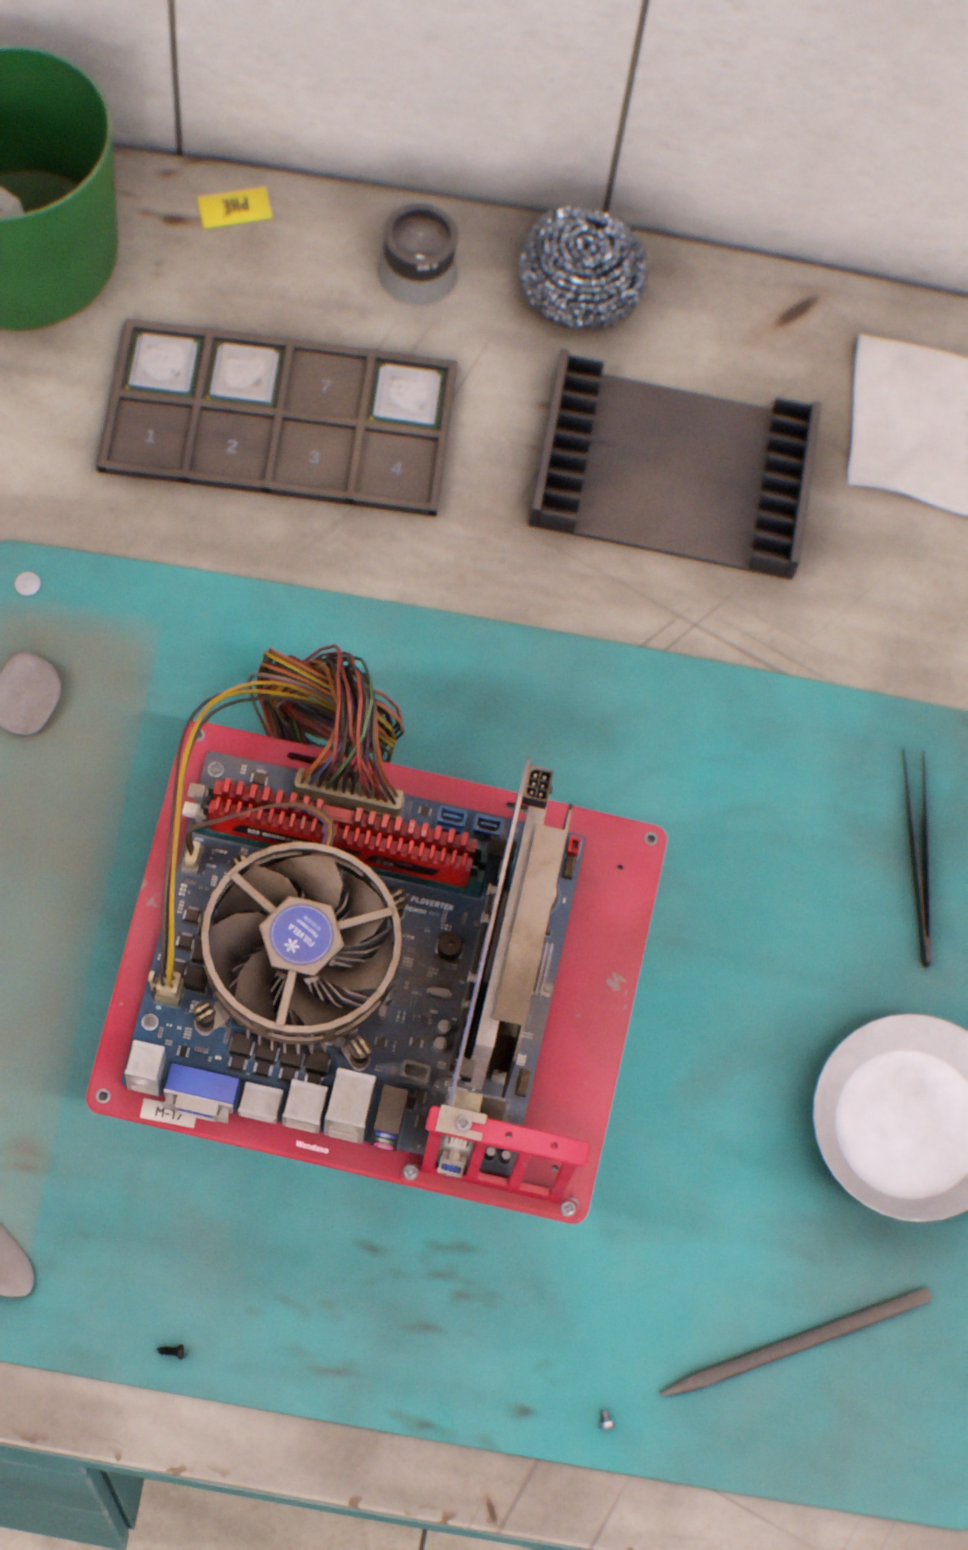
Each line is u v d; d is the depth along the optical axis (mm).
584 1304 1467
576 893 1420
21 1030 1503
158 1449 1455
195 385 1584
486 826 1416
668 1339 1462
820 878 1516
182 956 1407
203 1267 1473
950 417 1578
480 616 1554
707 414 1577
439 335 1594
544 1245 1474
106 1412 1459
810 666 1546
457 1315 1466
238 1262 1474
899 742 1533
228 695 1373
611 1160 1483
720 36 1410
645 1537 1441
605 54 1449
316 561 1562
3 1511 1986
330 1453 1453
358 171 1615
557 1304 1467
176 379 1580
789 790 1528
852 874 1517
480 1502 1447
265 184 1619
